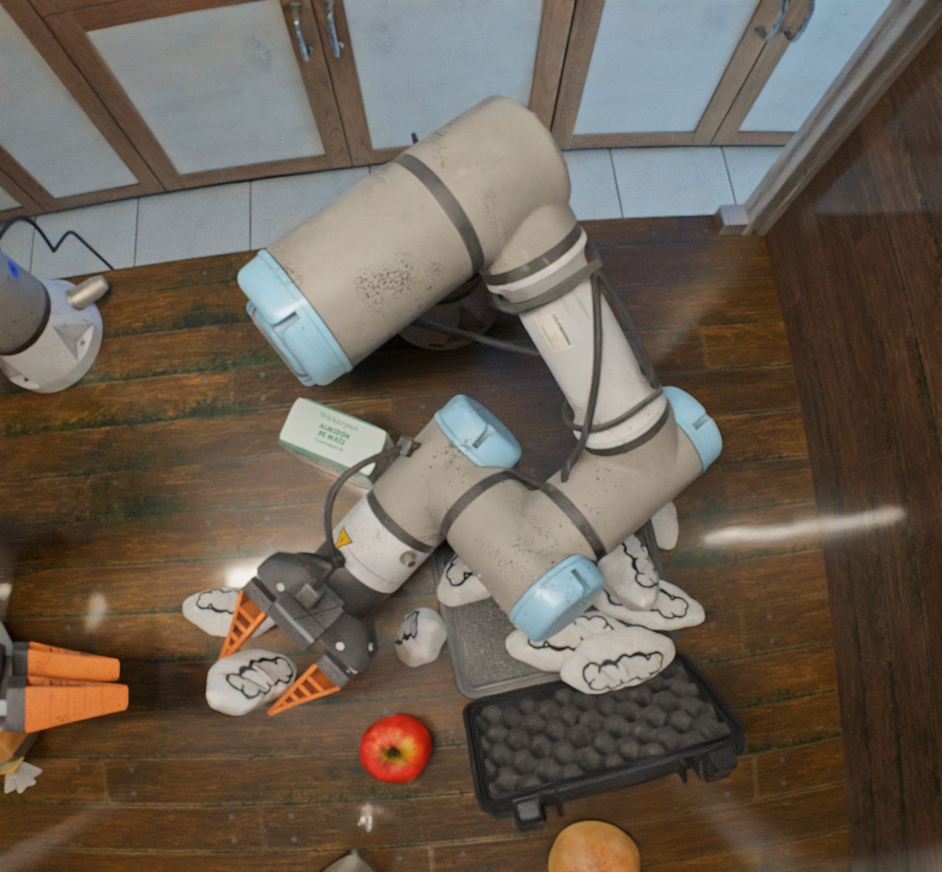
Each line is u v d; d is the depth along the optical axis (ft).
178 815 2.183
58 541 2.352
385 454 1.561
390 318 1.150
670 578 2.332
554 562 1.415
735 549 2.349
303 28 3.732
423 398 2.444
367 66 4.163
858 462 2.077
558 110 4.764
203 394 2.448
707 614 2.309
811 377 2.335
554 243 1.214
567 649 1.960
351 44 3.919
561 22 3.878
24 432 2.424
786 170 2.133
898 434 1.848
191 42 3.724
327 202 5.547
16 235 5.526
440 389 2.450
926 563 1.747
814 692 2.256
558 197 1.195
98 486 2.388
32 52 3.541
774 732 2.233
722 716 1.685
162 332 2.491
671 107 4.813
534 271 1.231
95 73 3.794
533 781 1.620
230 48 3.830
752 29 3.957
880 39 1.549
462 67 4.263
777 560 2.341
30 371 2.292
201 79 4.058
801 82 4.518
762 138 5.202
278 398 2.445
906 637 1.849
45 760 2.209
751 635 2.295
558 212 1.209
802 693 2.256
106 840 2.161
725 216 2.480
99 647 2.285
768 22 3.890
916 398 1.748
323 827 2.181
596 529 1.445
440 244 1.121
